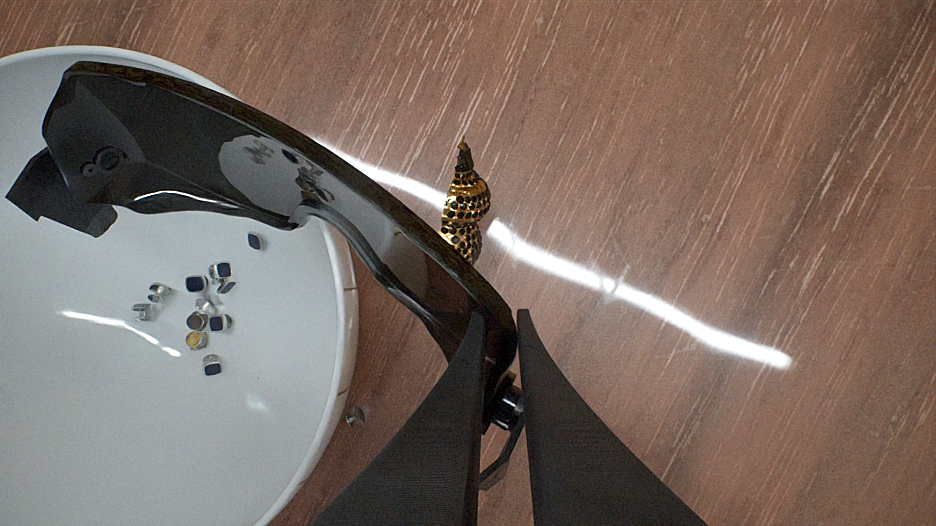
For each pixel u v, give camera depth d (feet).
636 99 1.087
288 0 1.140
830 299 1.058
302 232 0.967
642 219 1.084
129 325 1.094
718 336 1.072
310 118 1.135
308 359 0.982
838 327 1.056
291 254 1.013
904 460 1.045
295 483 0.733
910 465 1.044
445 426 0.306
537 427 0.304
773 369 1.064
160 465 0.990
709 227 1.075
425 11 1.119
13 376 0.986
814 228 1.061
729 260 1.072
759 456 1.065
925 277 1.045
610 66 1.092
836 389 1.055
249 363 1.075
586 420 0.307
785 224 1.065
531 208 1.100
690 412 1.075
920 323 1.045
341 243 0.763
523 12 1.105
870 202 1.054
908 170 1.049
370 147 1.125
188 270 1.112
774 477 1.062
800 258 1.062
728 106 1.074
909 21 1.051
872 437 1.050
